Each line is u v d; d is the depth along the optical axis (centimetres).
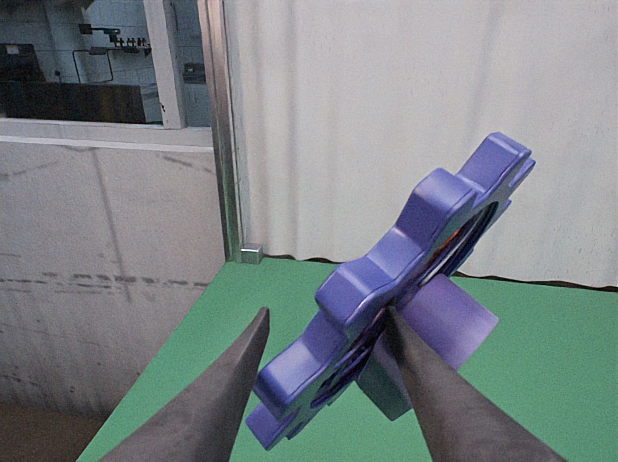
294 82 75.1
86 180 103.9
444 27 66.8
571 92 66.8
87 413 149.2
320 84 75.4
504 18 65.6
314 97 76.3
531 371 60.5
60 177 105.3
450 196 12.9
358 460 47.9
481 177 15.8
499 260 83.0
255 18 72.3
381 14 68.6
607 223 75.2
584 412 54.0
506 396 56.3
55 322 130.9
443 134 74.4
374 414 53.7
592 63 64.5
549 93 67.9
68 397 147.4
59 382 144.7
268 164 83.6
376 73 72.7
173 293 114.2
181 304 115.4
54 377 144.0
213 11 68.3
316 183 84.1
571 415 53.6
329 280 12.7
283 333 68.4
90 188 104.7
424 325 18.0
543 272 81.7
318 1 69.4
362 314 12.5
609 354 63.7
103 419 148.6
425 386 10.4
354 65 72.2
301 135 78.7
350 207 84.2
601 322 70.8
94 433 144.9
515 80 67.7
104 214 107.4
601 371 60.5
